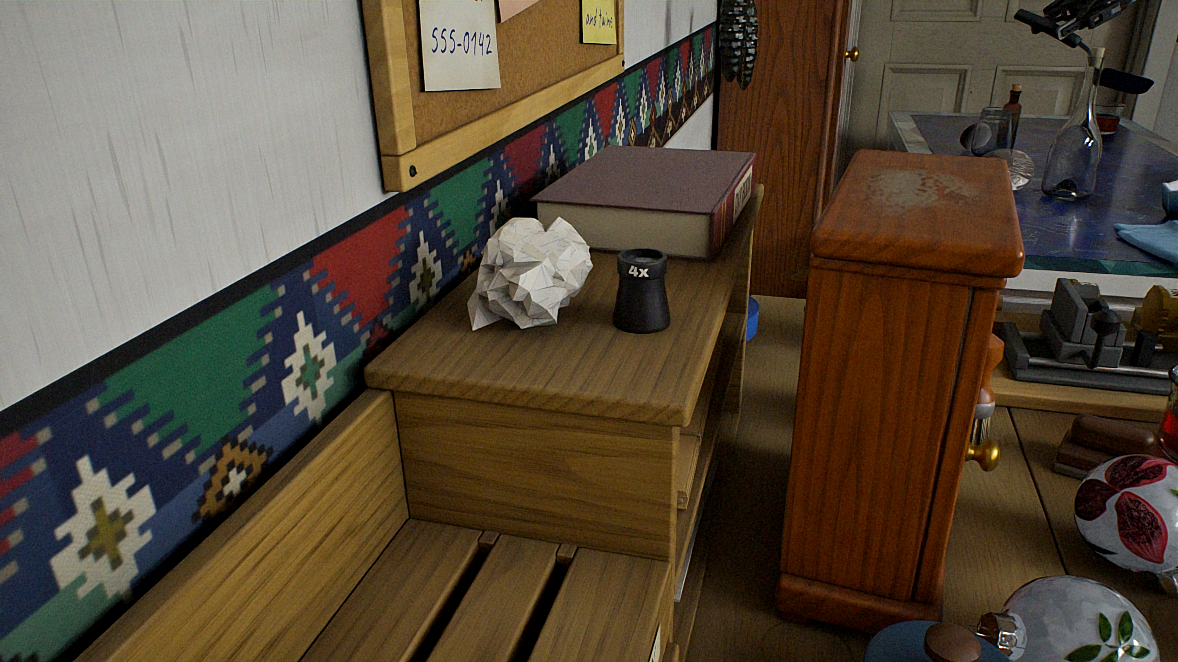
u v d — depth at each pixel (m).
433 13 0.410
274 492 0.312
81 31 0.233
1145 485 0.524
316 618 0.343
